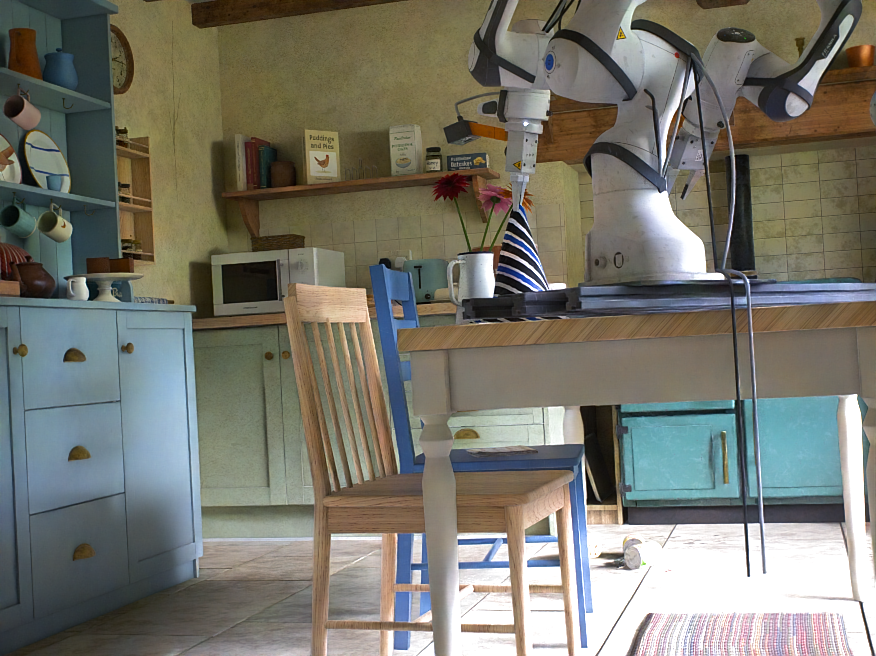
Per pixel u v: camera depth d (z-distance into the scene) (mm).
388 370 3059
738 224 5287
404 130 5257
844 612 3196
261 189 5363
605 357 2116
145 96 4980
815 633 2952
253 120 5606
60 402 3474
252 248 5244
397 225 5403
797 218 5331
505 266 2300
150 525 3929
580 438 3528
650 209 1804
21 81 3863
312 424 2448
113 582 3686
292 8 5278
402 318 4795
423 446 2193
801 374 2027
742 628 3045
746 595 3470
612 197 1821
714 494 4752
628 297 1682
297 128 5546
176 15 5278
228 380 5007
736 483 4729
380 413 2797
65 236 4019
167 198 5109
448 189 2376
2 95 4032
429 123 5375
